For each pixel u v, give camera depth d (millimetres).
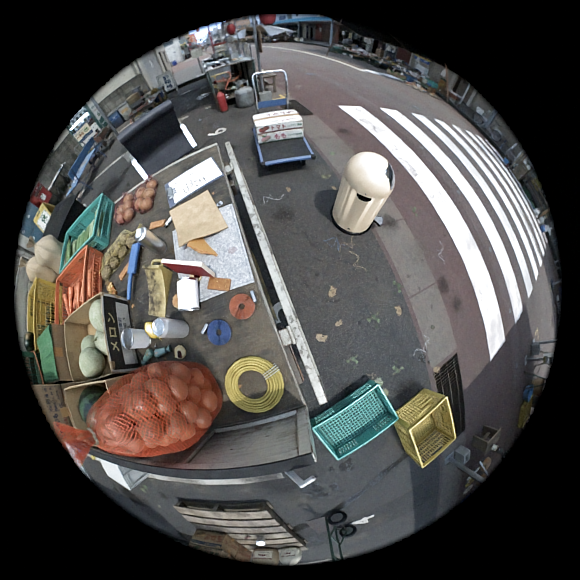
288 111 1296
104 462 591
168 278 672
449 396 1089
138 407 260
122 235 705
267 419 561
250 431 509
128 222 782
